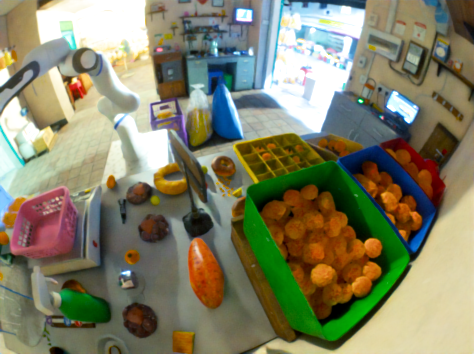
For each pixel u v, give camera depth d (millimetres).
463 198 166
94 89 3982
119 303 348
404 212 307
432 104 763
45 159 1883
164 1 1924
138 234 497
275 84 3847
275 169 710
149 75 4354
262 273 352
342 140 820
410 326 75
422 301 93
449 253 110
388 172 429
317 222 299
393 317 116
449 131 675
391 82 1072
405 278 184
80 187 1581
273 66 3225
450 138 644
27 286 268
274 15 2369
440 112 711
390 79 1069
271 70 3282
